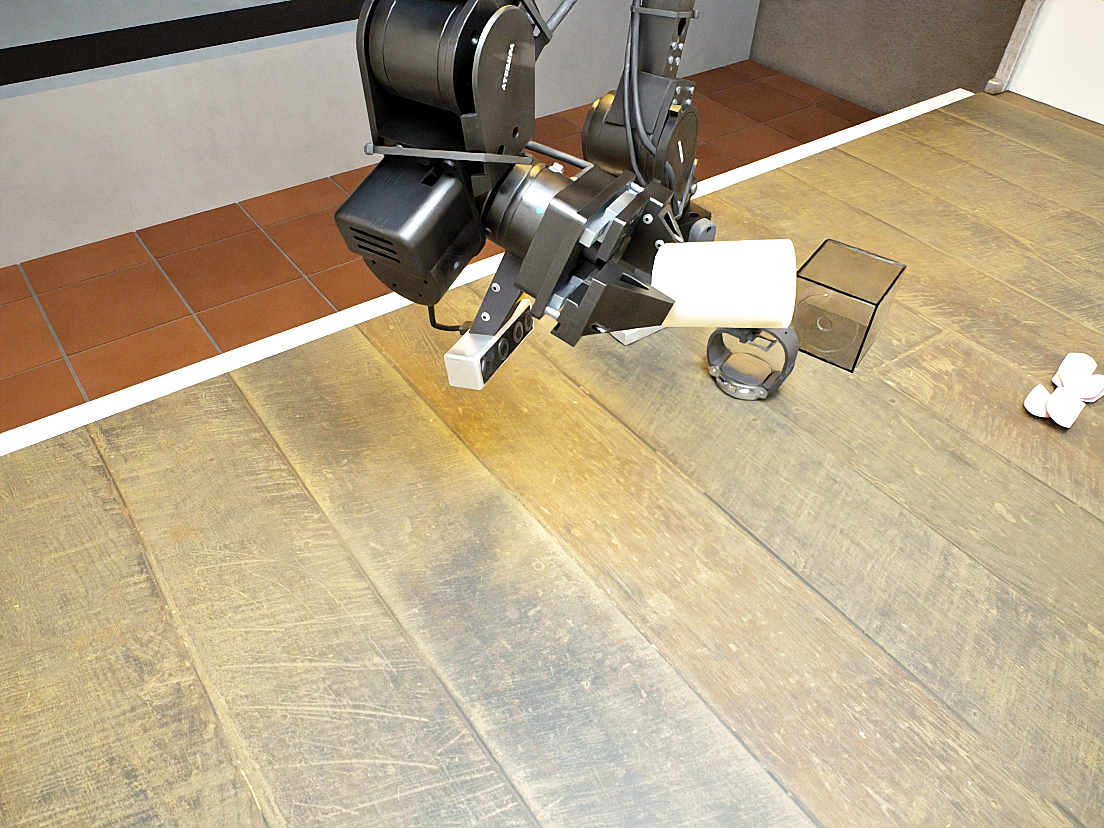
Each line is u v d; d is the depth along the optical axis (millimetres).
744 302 451
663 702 502
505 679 509
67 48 2356
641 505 618
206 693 496
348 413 681
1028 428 696
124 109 2117
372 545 582
